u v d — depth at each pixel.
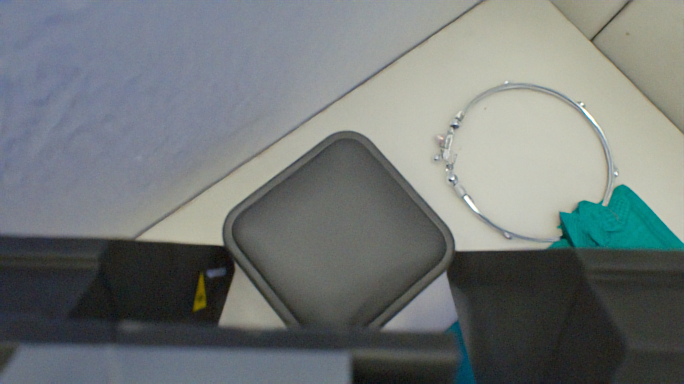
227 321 0.191
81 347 0.058
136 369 0.055
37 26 0.089
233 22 0.126
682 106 0.220
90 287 0.073
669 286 0.073
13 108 0.101
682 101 0.219
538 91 0.228
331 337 0.060
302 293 0.147
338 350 0.058
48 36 0.092
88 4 0.092
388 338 0.060
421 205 0.160
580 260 0.076
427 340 0.059
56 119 0.112
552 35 0.237
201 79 0.138
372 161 0.161
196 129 0.159
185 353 0.057
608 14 0.222
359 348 0.058
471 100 0.221
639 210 0.213
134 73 0.117
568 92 0.229
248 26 0.132
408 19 0.201
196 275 0.126
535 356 0.092
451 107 0.223
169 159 0.164
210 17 0.118
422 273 0.152
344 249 0.150
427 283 0.153
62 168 0.129
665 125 0.227
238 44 0.136
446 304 0.198
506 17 0.239
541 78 0.230
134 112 0.130
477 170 0.215
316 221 0.152
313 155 0.162
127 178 0.156
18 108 0.102
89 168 0.137
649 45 0.215
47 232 0.151
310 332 0.060
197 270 0.127
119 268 0.082
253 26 0.133
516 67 0.231
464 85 0.227
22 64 0.094
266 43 0.145
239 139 0.188
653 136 0.225
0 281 0.073
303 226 0.152
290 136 0.214
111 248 0.079
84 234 0.168
